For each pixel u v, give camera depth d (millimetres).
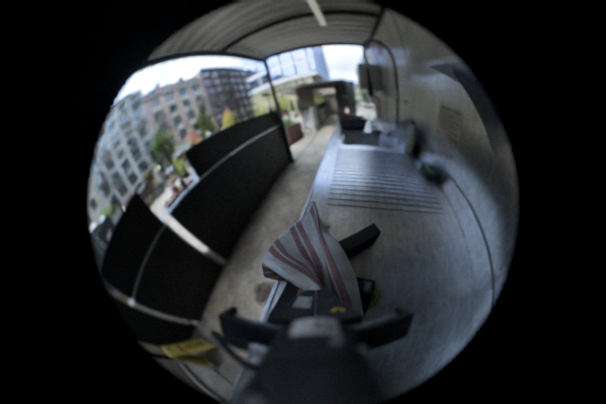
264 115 1723
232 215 1418
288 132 3469
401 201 379
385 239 302
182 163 4402
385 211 368
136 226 323
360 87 1003
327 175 578
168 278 530
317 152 3013
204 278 945
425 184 402
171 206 722
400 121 740
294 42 717
